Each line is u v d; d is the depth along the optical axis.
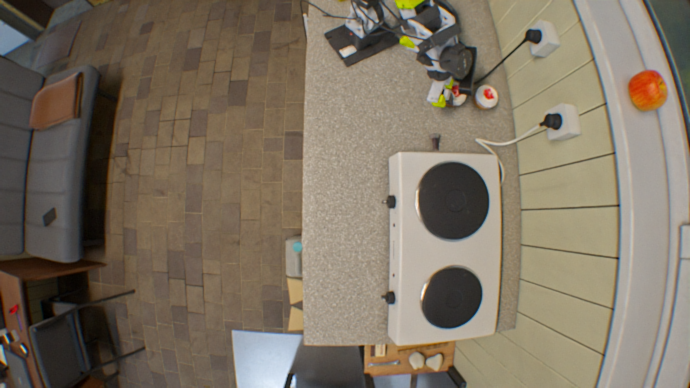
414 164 0.618
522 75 0.647
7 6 1.177
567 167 0.507
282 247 1.543
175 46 1.665
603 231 0.397
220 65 1.646
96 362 1.453
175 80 1.639
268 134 1.601
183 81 1.638
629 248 0.309
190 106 1.621
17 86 0.994
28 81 1.067
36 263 1.153
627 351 0.286
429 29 0.481
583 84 0.431
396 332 0.590
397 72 0.717
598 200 0.414
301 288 1.515
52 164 1.163
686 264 0.244
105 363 1.147
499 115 0.707
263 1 1.692
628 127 0.322
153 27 1.686
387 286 0.667
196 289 1.519
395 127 0.703
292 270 1.291
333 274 0.670
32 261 1.171
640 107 0.309
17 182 1.062
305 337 0.655
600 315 0.373
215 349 1.484
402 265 0.598
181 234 1.548
